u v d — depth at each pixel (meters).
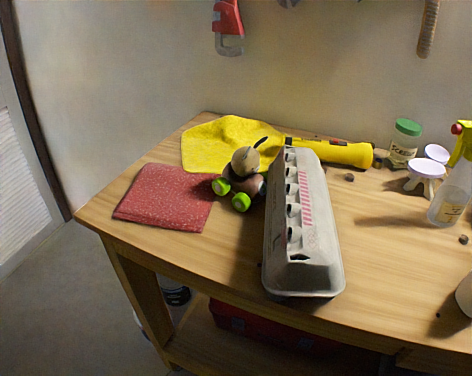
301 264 0.301
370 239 0.427
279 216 0.378
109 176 1.247
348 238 0.431
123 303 1.246
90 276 1.358
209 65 0.753
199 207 0.486
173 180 0.533
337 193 0.524
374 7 0.504
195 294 1.309
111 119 1.037
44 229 1.513
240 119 0.690
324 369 0.774
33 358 0.951
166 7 0.702
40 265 1.382
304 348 0.746
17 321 1.083
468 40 0.442
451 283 0.343
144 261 0.501
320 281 0.307
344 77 0.621
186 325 0.916
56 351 1.001
